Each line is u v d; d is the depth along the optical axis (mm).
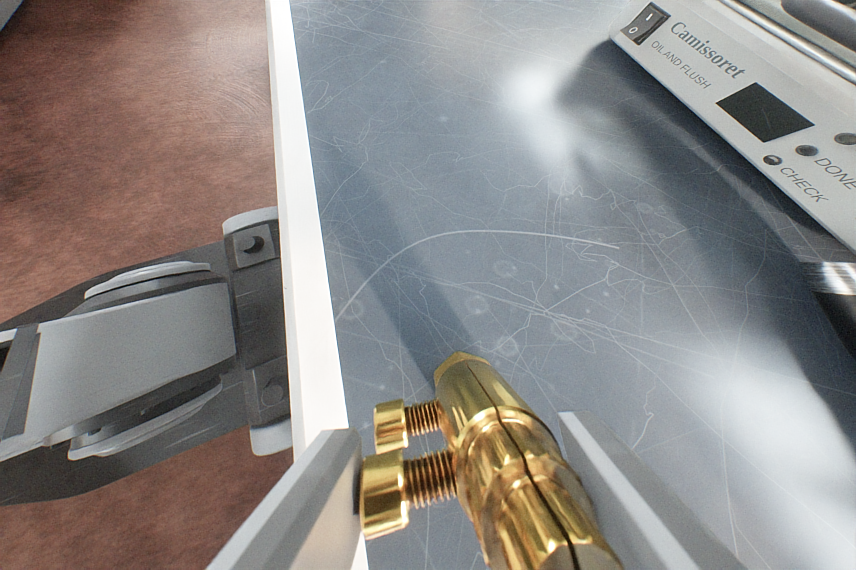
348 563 50
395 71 193
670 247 140
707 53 165
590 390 106
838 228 137
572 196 151
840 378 115
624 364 111
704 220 150
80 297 636
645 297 126
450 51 210
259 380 554
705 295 129
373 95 179
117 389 257
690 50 172
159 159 1007
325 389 100
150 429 265
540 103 188
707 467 97
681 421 103
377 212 137
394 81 187
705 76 169
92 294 317
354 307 114
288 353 108
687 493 93
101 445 252
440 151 160
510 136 170
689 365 113
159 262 688
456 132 168
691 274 133
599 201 151
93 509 573
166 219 896
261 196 964
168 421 274
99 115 1086
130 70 1224
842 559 88
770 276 136
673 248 140
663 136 181
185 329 310
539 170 158
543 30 236
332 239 128
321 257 123
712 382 111
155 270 338
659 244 140
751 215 154
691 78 176
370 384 101
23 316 608
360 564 80
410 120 170
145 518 573
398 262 125
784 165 148
